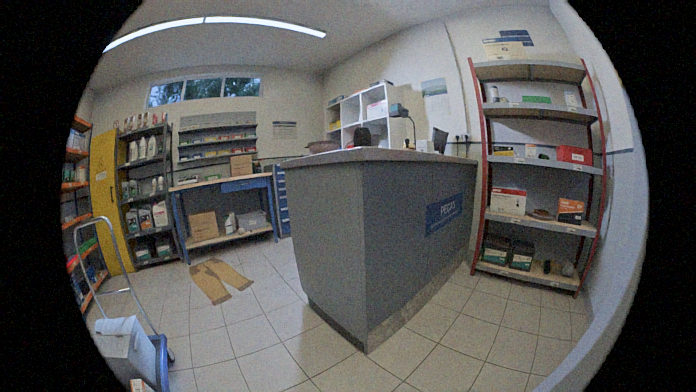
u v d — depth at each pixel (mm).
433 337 807
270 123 2532
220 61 1653
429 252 972
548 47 493
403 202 734
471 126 1427
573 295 573
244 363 607
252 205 2542
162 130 1365
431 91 1627
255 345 753
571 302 537
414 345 778
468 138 1434
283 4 980
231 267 1609
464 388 430
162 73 1100
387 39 1792
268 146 2582
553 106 599
